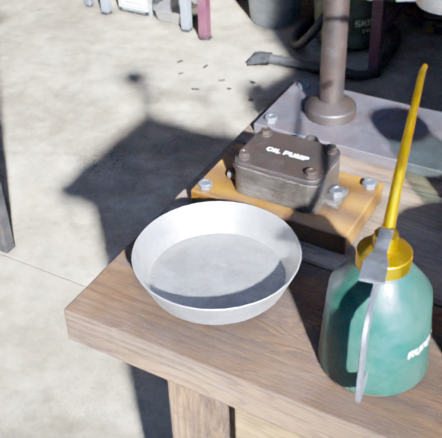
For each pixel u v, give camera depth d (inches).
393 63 116.94
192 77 115.54
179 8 134.21
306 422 26.09
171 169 97.59
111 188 94.90
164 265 30.34
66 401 70.29
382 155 35.84
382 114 38.56
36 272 83.67
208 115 107.18
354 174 35.61
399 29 125.61
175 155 99.95
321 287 30.01
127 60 120.31
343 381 26.01
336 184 33.21
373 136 37.07
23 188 95.46
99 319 29.06
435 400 25.75
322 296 29.63
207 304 28.63
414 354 25.26
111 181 96.02
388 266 22.37
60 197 93.82
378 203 33.69
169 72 116.94
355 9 115.51
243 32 126.51
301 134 37.40
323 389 26.24
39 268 84.30
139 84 114.42
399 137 36.94
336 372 26.09
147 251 30.24
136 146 101.82
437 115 38.33
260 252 30.75
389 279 24.21
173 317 29.03
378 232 24.29
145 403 69.85
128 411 69.23
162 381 71.71
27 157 100.64
